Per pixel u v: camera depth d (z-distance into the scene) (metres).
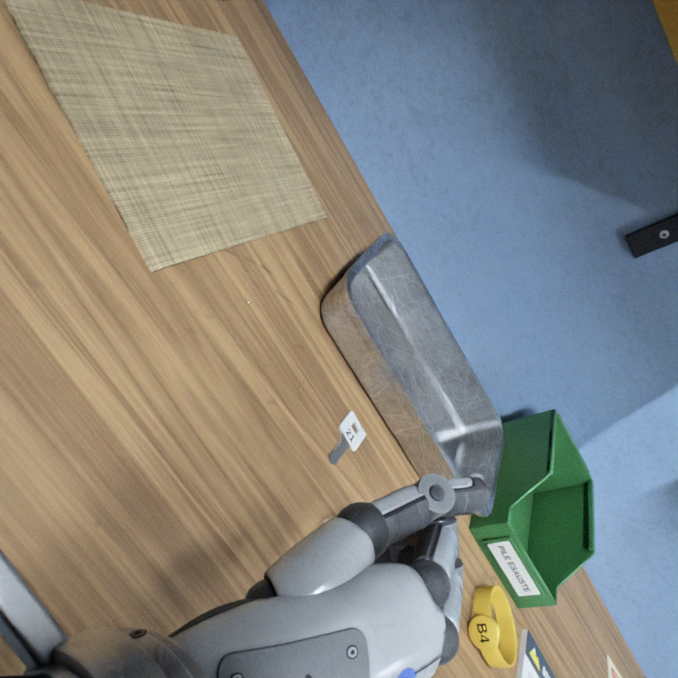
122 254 0.307
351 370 0.452
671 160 0.493
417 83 0.540
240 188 0.411
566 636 0.618
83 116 0.315
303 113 0.538
